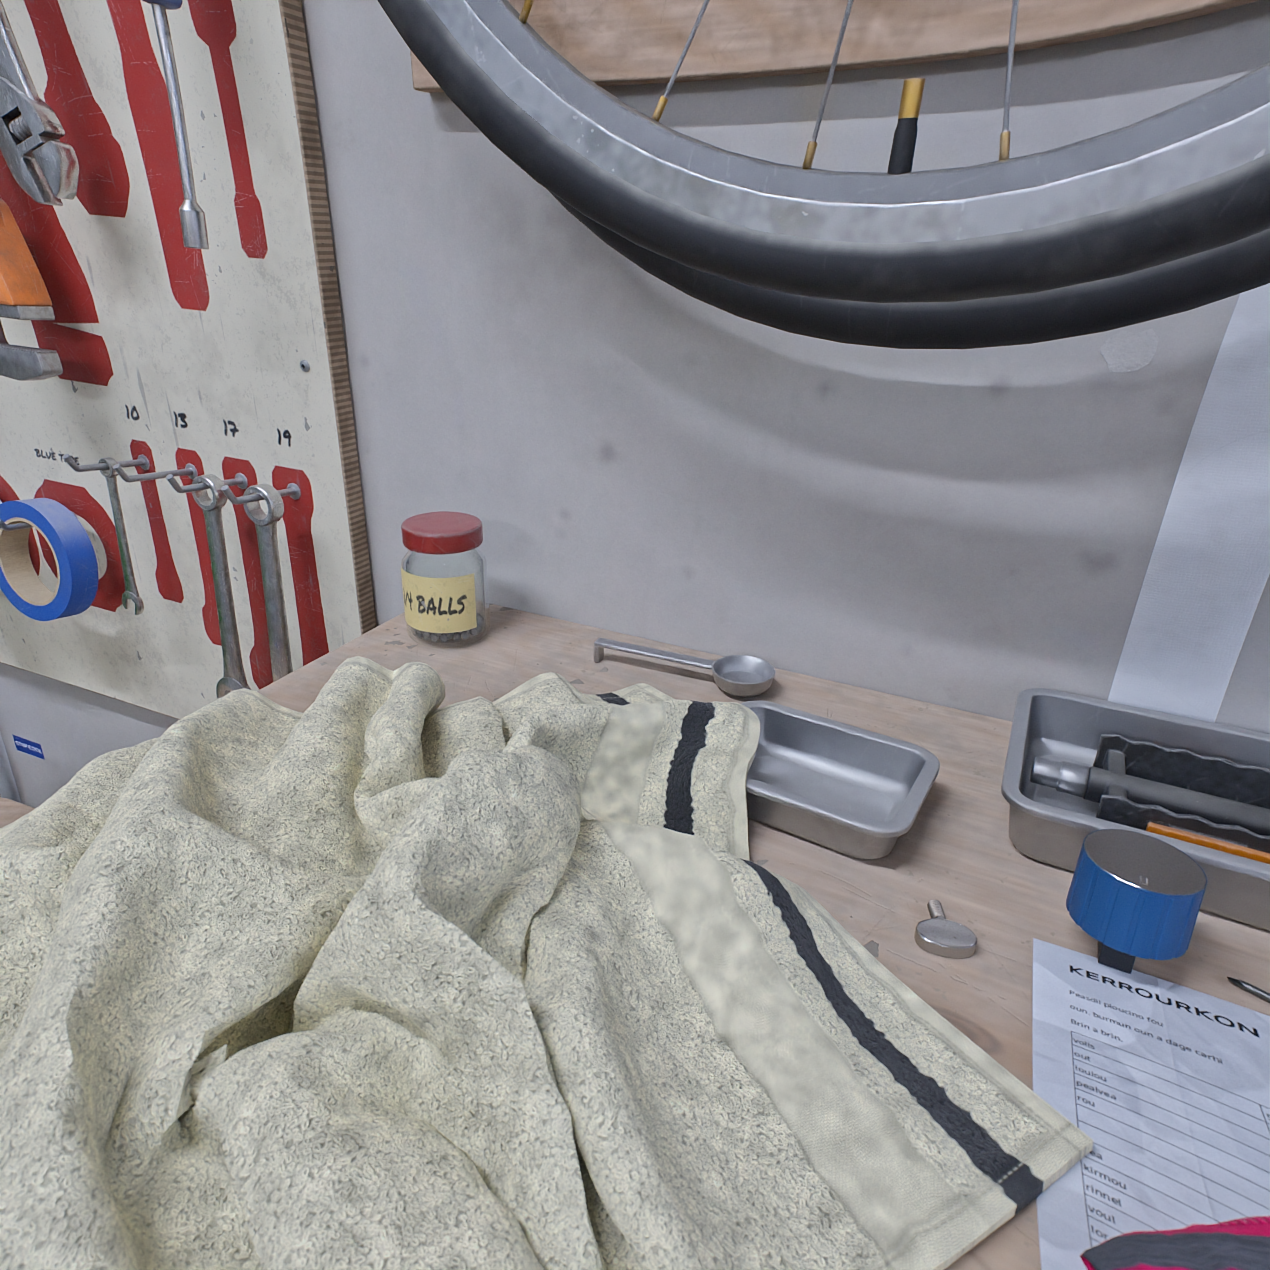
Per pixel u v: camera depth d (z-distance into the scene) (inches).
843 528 21.78
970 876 16.45
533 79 16.32
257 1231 9.46
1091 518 19.34
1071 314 16.34
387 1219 9.40
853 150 18.88
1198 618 19.14
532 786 13.34
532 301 23.38
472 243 23.57
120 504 30.76
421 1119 11.46
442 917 10.92
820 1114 11.59
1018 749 17.84
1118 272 13.59
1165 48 16.46
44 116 25.44
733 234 15.56
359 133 23.94
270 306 26.39
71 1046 10.28
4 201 29.62
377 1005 12.21
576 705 17.09
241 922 12.68
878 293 14.93
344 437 27.20
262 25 23.22
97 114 26.64
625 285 22.08
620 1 19.35
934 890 16.08
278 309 26.29
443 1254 9.19
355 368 26.82
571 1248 9.55
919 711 21.92
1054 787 18.20
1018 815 16.57
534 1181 10.03
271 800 15.69
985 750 20.37
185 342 28.46
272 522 27.65
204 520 31.15
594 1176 10.02
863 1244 10.50
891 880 16.28
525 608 27.21
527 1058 10.54
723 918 13.64
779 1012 12.69
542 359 23.85
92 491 33.32
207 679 34.46
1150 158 12.94
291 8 23.05
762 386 21.43
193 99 24.98
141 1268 9.54
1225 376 17.51
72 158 25.80
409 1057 11.87
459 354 24.98
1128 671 20.09
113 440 31.74
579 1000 11.27
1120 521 19.12
